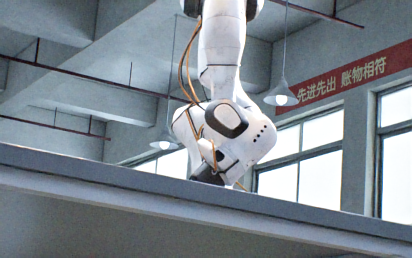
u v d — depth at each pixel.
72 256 2.535
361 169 9.570
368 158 9.557
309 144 10.714
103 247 2.322
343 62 10.211
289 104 8.434
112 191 1.595
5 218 2.012
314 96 10.553
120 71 13.090
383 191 9.457
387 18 9.699
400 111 9.452
